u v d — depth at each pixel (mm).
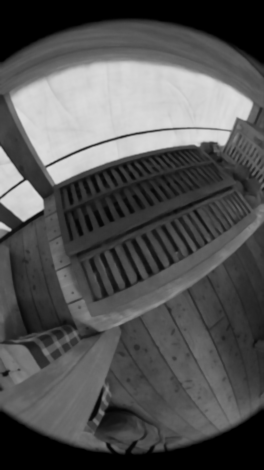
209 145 431
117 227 275
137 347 443
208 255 260
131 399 310
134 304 317
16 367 177
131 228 297
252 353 334
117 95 327
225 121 575
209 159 372
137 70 230
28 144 266
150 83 300
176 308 504
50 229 405
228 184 324
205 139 711
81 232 316
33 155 299
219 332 437
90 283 263
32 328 455
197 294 521
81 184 336
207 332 446
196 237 285
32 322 469
